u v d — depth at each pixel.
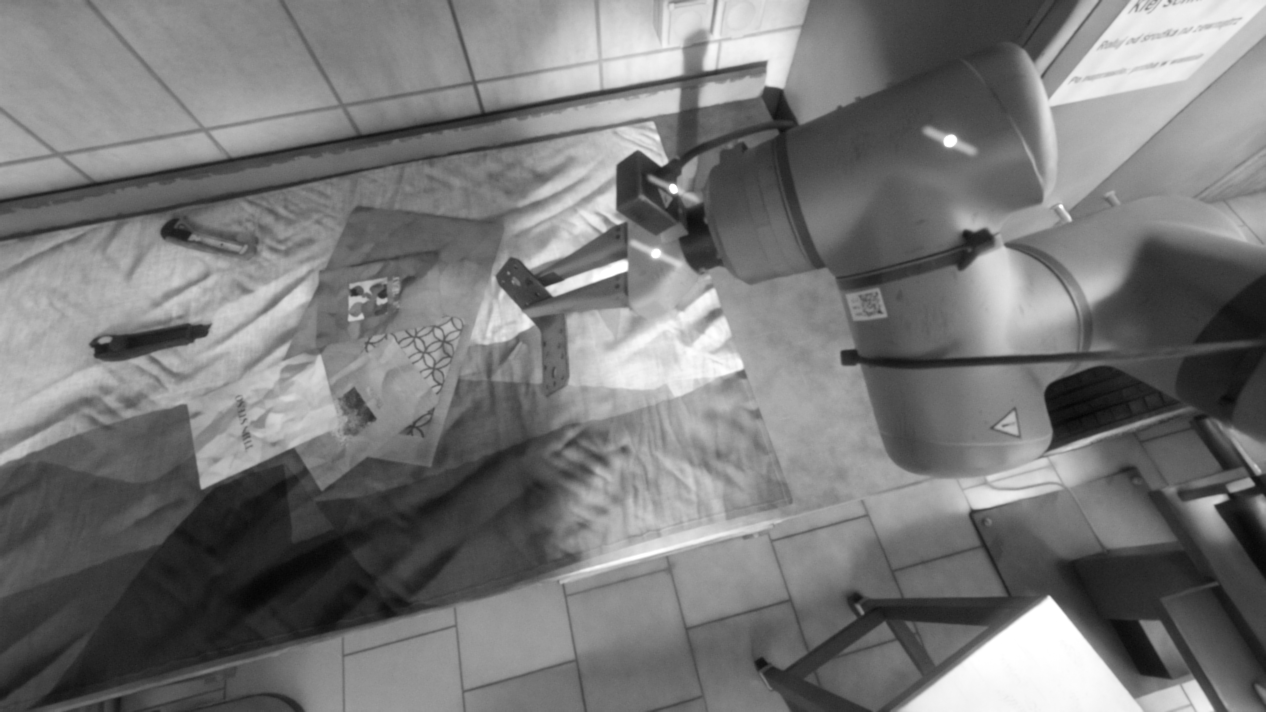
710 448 0.693
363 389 0.727
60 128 0.753
